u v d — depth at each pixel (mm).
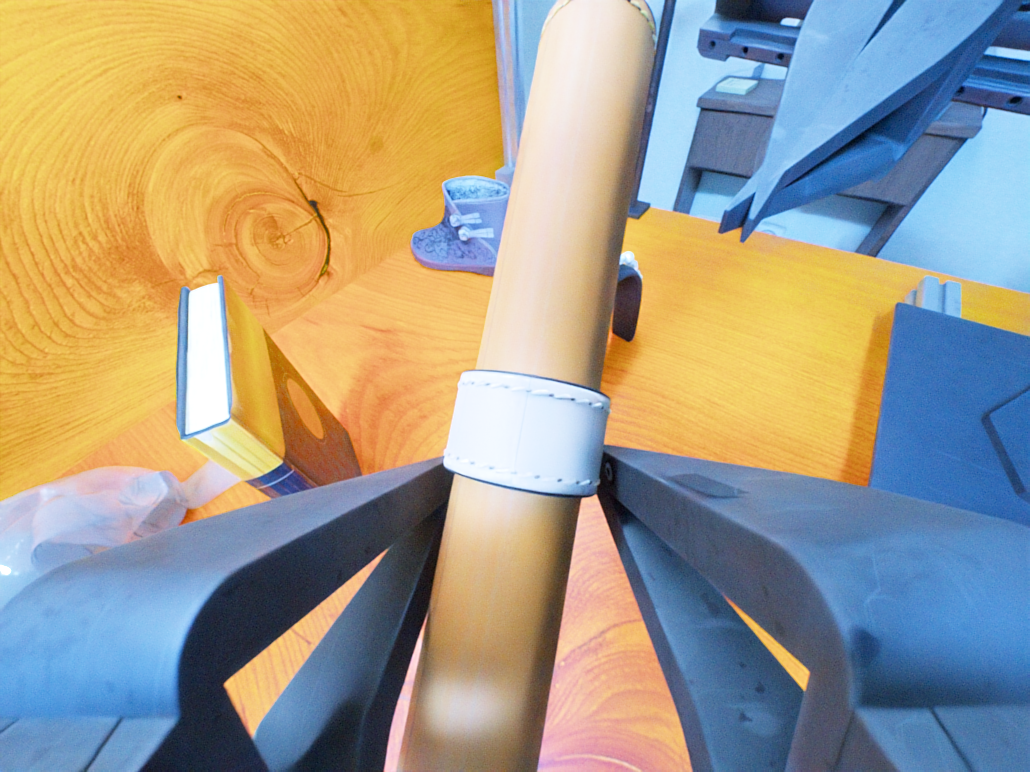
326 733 53
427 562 76
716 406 459
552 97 74
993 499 325
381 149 617
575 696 296
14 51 316
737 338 529
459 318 596
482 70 714
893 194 859
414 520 71
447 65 650
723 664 55
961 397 391
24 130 336
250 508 53
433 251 664
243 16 419
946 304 489
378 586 71
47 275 383
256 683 315
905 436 368
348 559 50
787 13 153
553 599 66
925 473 343
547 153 72
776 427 435
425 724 63
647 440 436
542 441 62
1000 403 384
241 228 504
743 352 512
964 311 533
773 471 53
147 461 463
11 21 309
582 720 287
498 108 789
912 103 118
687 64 1088
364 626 65
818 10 106
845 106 101
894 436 369
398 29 559
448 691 62
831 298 568
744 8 152
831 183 121
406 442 456
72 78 345
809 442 421
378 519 58
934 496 330
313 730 54
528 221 71
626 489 71
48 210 366
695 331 543
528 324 68
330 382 527
